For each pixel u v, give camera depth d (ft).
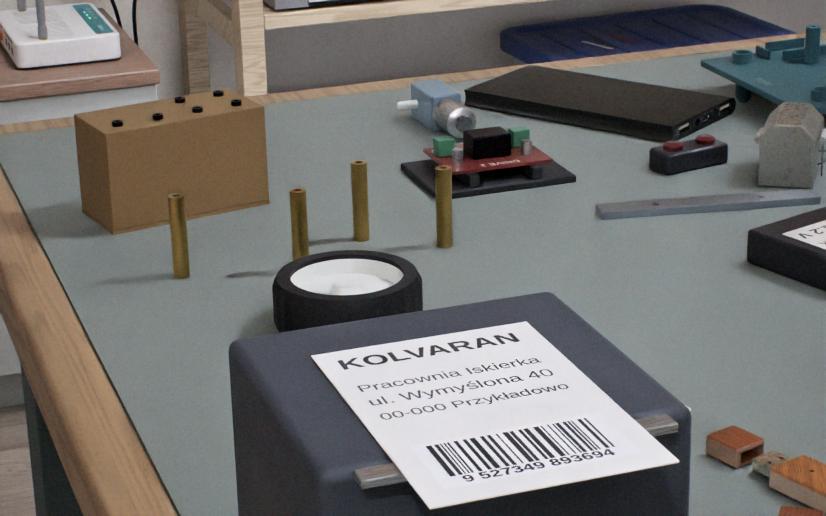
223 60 9.418
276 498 1.977
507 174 3.393
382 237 3.137
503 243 3.097
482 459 1.809
